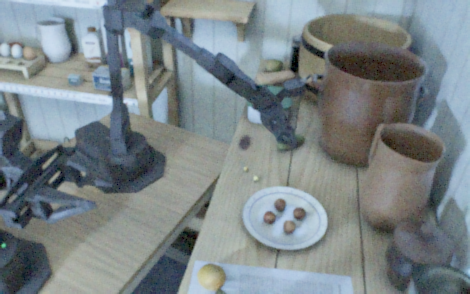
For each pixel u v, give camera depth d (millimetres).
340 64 1069
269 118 1036
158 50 1664
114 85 959
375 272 780
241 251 813
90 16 1640
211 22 1552
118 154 1039
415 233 713
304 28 1265
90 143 1122
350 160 1025
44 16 1682
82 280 833
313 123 1201
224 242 831
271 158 1060
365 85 884
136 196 1035
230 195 943
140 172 1082
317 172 1018
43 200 559
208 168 1132
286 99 1193
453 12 980
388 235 857
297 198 922
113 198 1027
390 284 760
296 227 858
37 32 1732
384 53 1051
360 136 957
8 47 1568
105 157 1041
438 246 692
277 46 1553
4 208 552
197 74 1690
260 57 1592
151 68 1597
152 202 1019
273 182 984
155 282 1390
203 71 1677
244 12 1379
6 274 768
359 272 779
